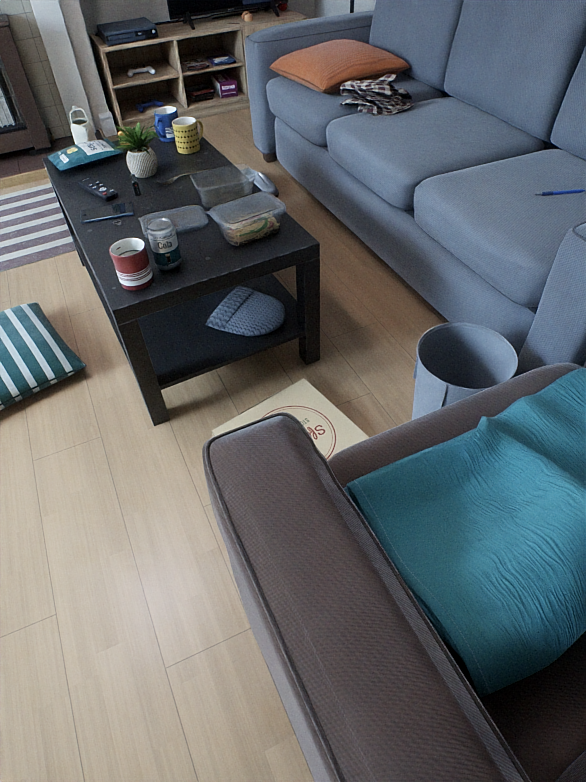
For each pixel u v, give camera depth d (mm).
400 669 498
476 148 1686
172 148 1802
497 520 698
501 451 784
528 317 1367
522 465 757
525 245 1293
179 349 1507
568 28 1505
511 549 640
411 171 1609
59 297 1940
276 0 3011
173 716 996
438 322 1761
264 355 1682
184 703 1011
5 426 1517
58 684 1041
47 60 2638
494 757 467
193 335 1547
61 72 2670
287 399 1491
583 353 1197
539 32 1576
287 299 1648
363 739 464
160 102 3061
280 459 691
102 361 1691
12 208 2432
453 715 472
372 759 453
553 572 608
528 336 1310
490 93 1793
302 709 526
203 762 943
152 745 964
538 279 1250
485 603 592
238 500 663
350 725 477
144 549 1238
